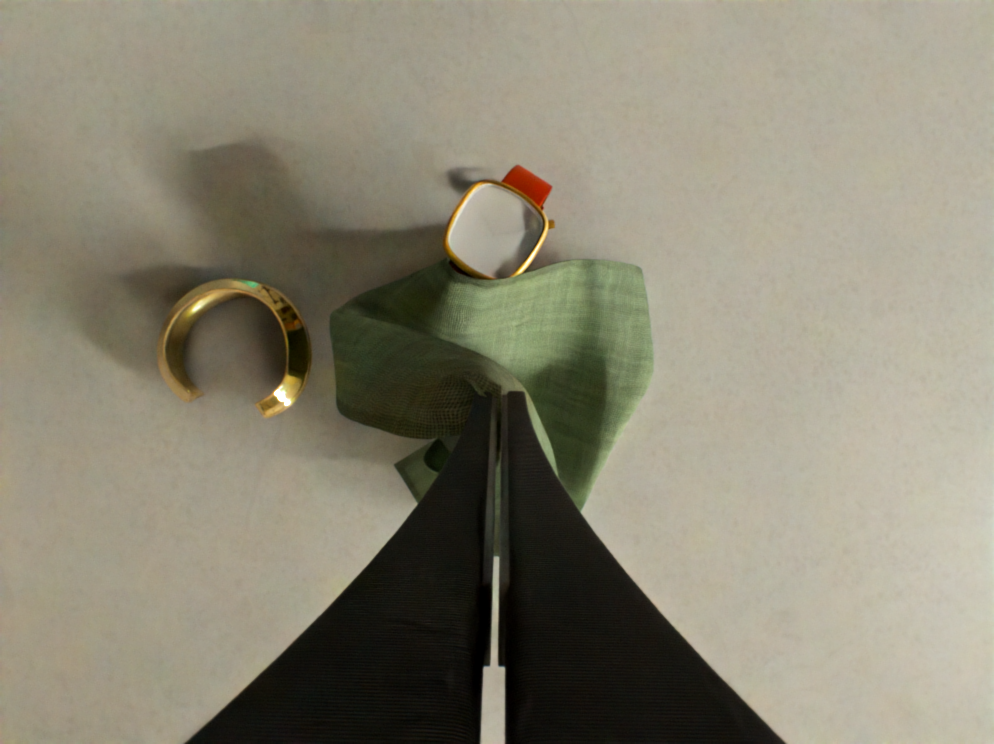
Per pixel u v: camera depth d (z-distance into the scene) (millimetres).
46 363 288
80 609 289
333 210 291
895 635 301
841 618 300
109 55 287
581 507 291
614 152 294
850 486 300
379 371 188
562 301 261
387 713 57
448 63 292
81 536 289
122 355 289
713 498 298
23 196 286
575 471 289
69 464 288
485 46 292
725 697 59
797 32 296
